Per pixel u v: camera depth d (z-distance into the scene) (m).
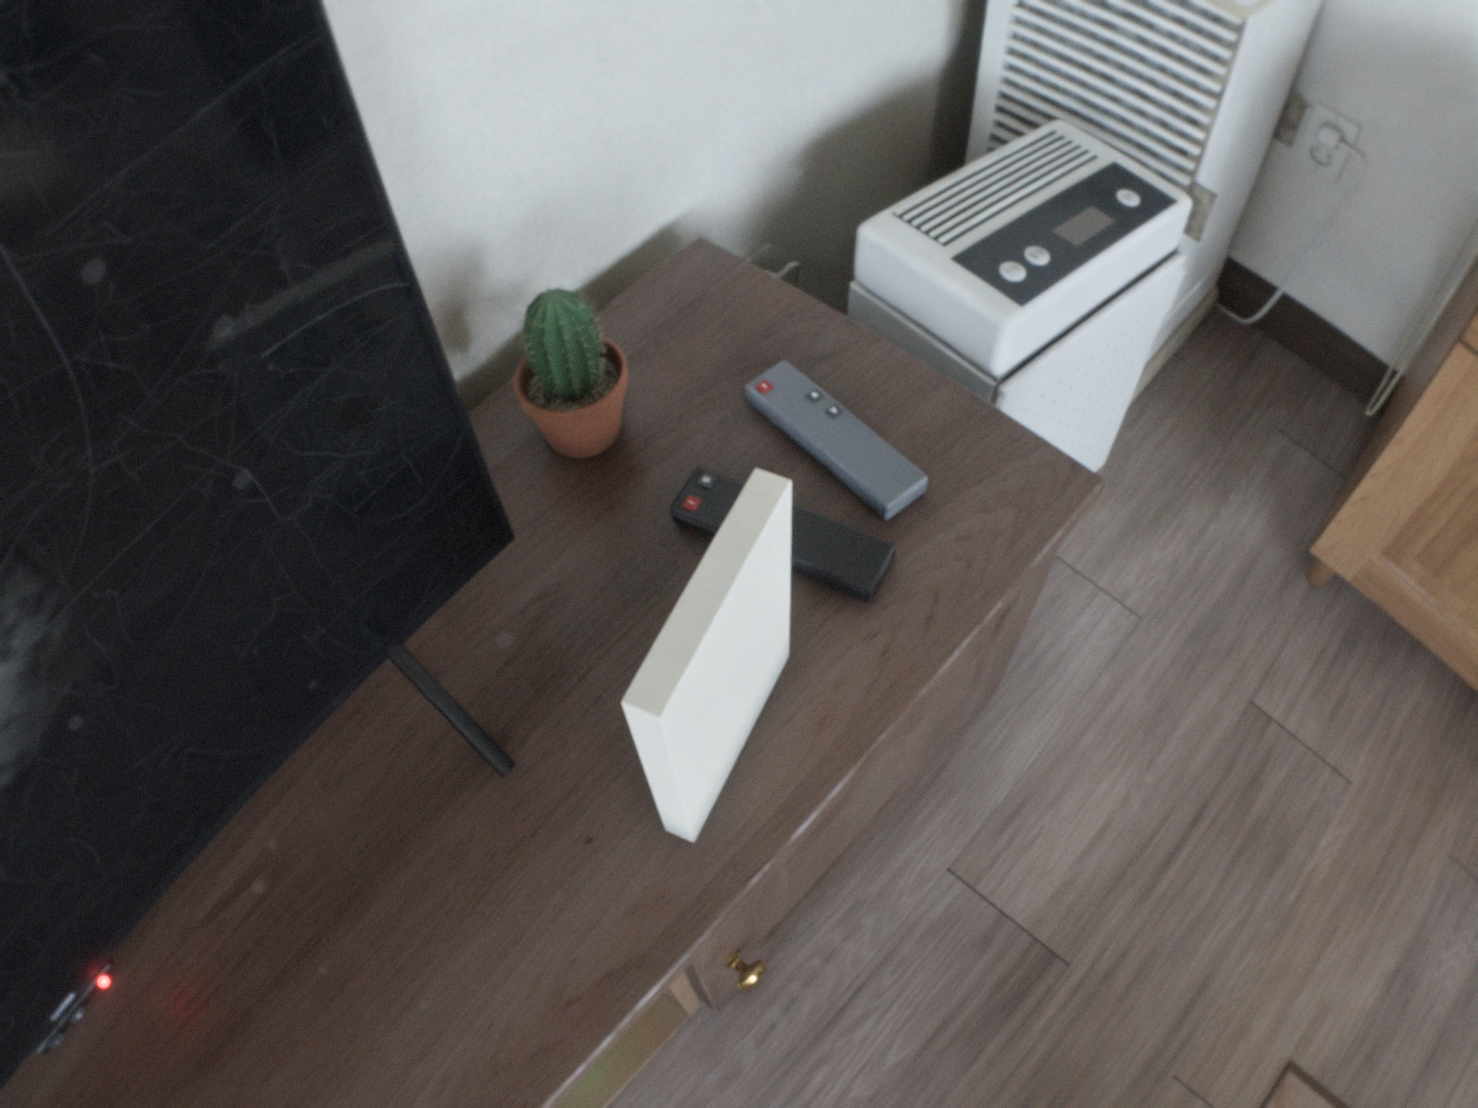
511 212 0.798
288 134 0.359
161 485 0.433
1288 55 0.980
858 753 0.730
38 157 0.269
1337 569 1.232
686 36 0.790
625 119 0.817
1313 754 1.248
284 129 0.356
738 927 0.832
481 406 0.862
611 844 0.708
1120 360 1.084
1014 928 1.175
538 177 0.792
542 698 0.751
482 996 0.667
